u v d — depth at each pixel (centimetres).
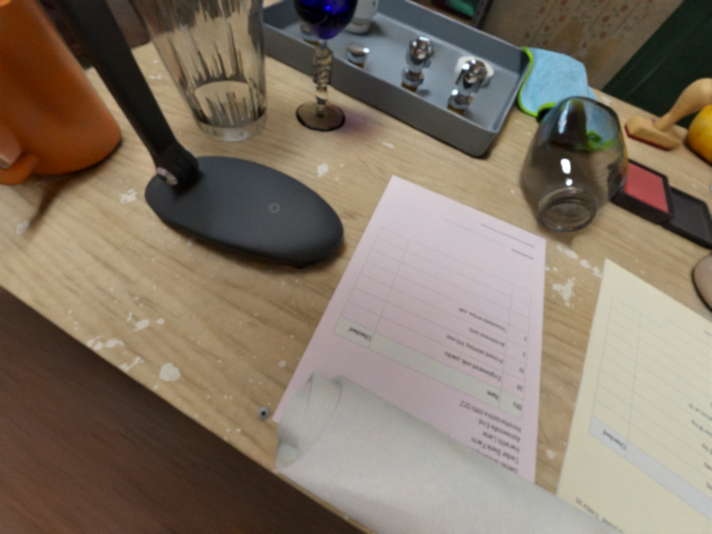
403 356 16.4
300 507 22.4
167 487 14.5
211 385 14.3
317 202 18.7
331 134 25.5
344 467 9.9
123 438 16.5
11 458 10.3
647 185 26.9
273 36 28.0
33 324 25.6
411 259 19.9
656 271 23.2
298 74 29.5
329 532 21.0
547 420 15.9
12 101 14.4
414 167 24.9
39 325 26.3
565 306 20.0
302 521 20.2
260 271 17.8
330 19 17.9
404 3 37.0
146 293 16.0
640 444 15.9
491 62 36.9
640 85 161.8
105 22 10.6
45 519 8.9
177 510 13.3
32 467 10.5
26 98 14.7
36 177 18.7
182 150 16.5
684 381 18.3
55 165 18.0
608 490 14.5
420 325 17.5
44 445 12.0
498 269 20.6
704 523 14.3
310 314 16.9
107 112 19.7
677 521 14.2
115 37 11.1
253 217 17.0
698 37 137.0
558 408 16.3
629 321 20.1
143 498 12.7
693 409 17.4
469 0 148.5
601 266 22.5
